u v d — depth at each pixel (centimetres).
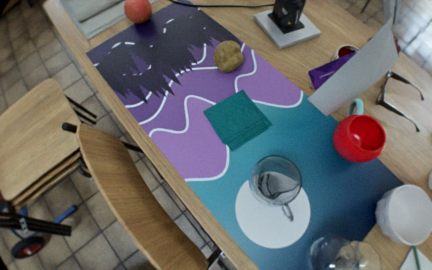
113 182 44.8
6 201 66.1
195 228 111.4
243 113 52.8
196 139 50.7
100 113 137.0
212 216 44.4
